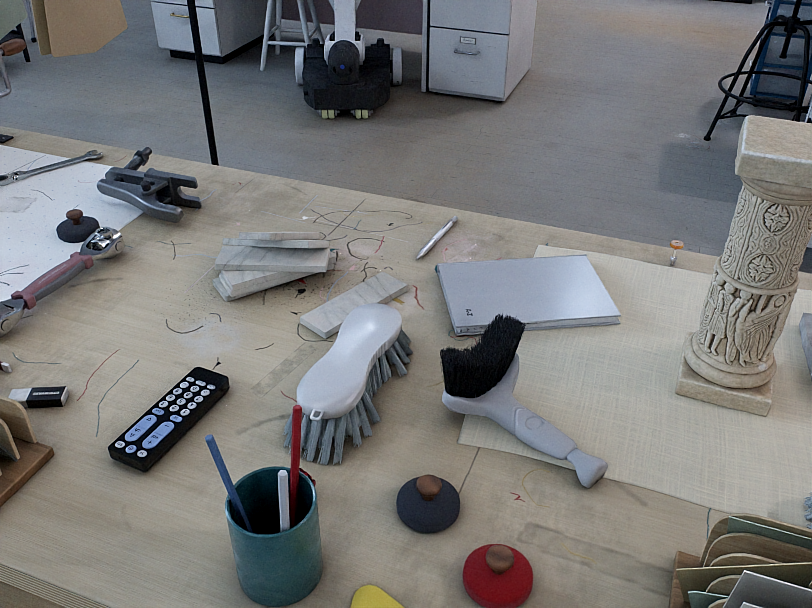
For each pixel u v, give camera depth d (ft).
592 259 3.729
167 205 3.941
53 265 3.675
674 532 2.418
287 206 4.164
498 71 13.093
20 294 3.310
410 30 15.735
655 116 13.040
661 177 11.145
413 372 3.043
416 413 2.853
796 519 2.458
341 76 12.369
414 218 4.059
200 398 2.815
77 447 2.709
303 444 2.700
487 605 2.182
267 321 3.316
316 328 3.224
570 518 2.461
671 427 2.794
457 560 2.331
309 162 11.530
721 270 2.714
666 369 3.059
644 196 10.661
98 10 9.347
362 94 12.543
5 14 9.876
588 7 18.721
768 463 2.653
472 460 2.663
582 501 2.517
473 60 13.148
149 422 2.713
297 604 2.209
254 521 2.299
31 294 3.323
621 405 2.889
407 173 11.233
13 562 2.322
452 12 12.835
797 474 2.612
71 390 2.952
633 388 2.967
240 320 3.321
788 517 2.464
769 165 2.361
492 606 2.179
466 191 10.771
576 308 3.305
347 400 2.637
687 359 2.939
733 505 2.503
